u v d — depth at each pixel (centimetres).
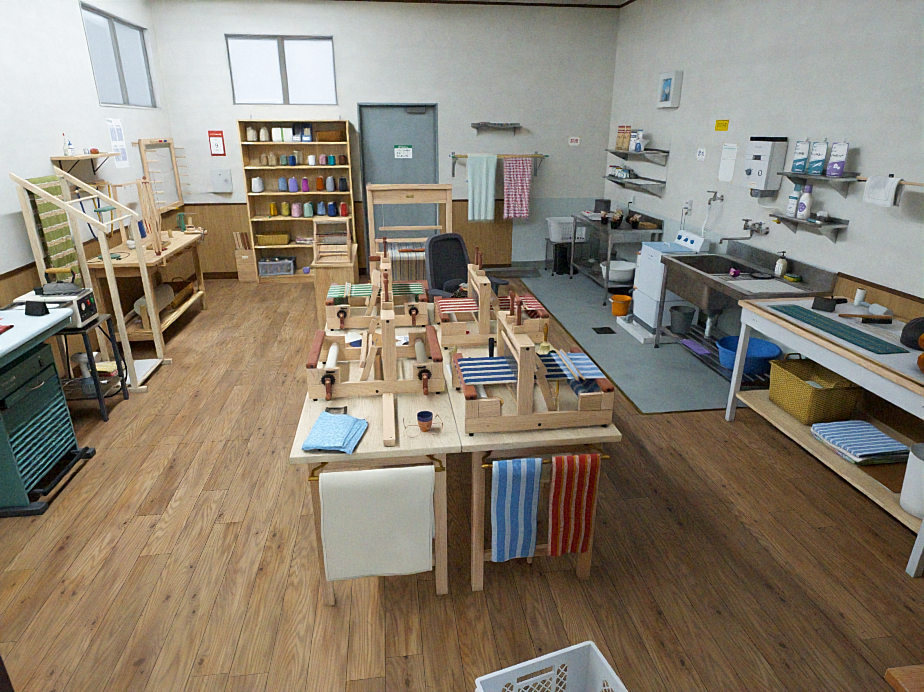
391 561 211.1
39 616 224.6
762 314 329.9
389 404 229.8
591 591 237.0
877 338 285.3
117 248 497.6
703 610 227.8
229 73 646.1
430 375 241.5
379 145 698.0
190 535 269.2
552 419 214.3
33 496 297.4
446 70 672.8
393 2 641.5
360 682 198.1
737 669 203.0
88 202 465.7
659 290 501.0
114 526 275.2
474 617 224.4
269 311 595.4
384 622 222.1
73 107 449.6
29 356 290.7
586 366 230.3
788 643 213.2
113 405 394.5
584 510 214.2
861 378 264.8
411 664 204.7
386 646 211.8
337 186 699.4
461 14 654.6
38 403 295.5
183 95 646.1
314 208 704.8
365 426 216.4
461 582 241.6
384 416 220.3
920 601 232.2
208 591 236.8
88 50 476.9
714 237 502.0
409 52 661.1
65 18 444.0
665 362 467.7
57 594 235.2
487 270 759.4
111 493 299.9
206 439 351.8
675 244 518.2
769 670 202.6
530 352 203.4
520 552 217.8
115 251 485.7
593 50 686.3
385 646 211.9
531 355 203.9
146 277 437.0
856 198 349.2
